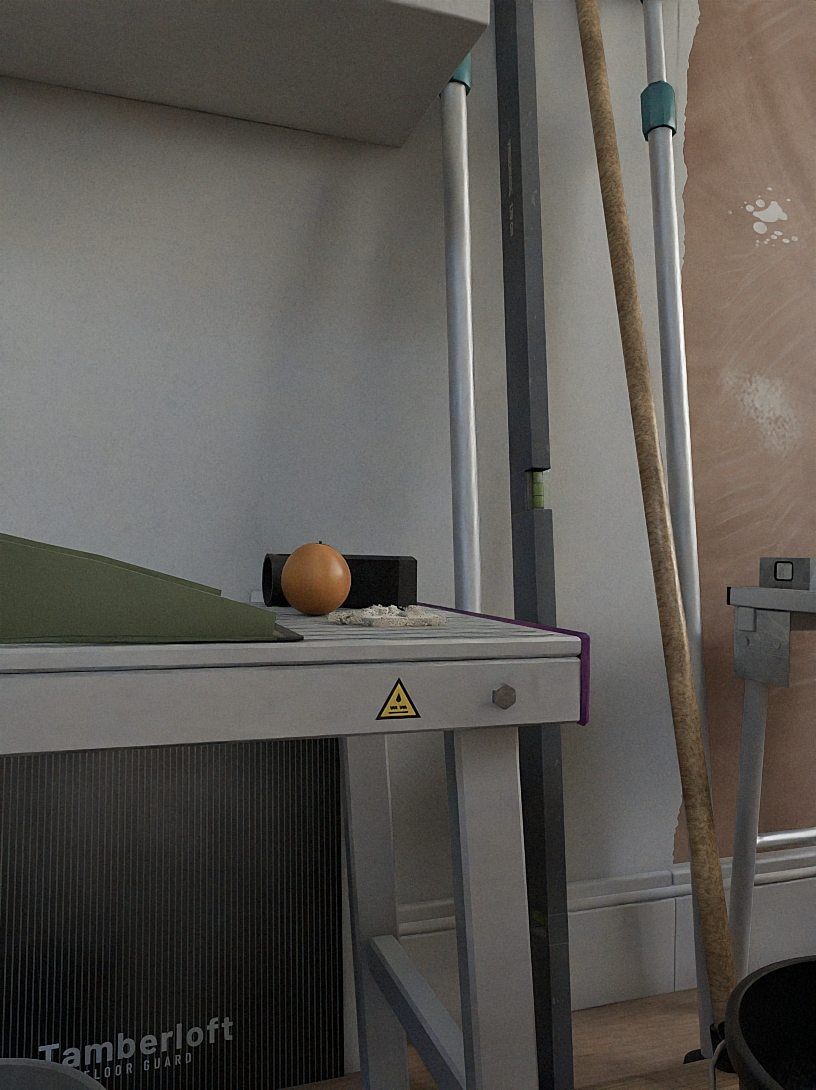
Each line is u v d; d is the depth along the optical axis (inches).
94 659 15.34
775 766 43.36
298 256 35.12
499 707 18.03
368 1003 28.77
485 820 18.91
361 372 36.03
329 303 35.56
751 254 42.82
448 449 37.35
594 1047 35.89
